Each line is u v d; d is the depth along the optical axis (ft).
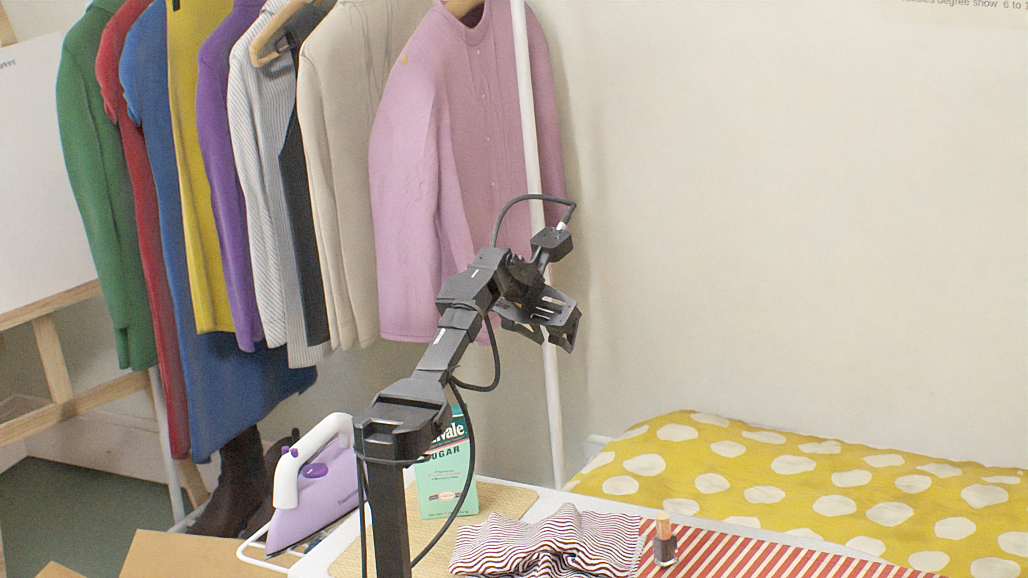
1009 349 13.969
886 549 12.890
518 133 14.106
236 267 14.268
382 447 9.096
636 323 15.289
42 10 16.813
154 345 15.285
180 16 14.050
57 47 16.078
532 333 10.410
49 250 16.213
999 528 12.989
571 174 15.057
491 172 13.924
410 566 9.324
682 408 15.387
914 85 13.564
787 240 14.439
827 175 14.105
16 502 18.089
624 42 14.441
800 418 14.943
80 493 18.133
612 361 15.519
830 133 13.975
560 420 14.453
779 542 10.842
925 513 13.212
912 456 14.132
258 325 14.543
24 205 16.050
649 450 14.100
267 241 14.145
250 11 14.104
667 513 10.656
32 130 16.026
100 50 14.094
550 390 14.353
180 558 14.931
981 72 13.317
